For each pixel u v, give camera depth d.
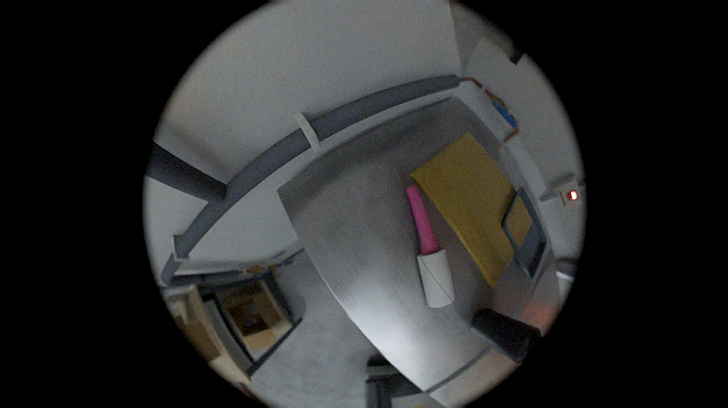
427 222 0.257
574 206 0.157
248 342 0.732
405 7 0.105
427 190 0.302
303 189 0.314
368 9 0.101
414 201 0.271
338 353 1.052
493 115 0.351
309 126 0.220
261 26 0.067
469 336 0.227
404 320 0.249
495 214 0.285
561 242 0.240
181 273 0.276
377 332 0.243
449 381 0.190
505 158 0.339
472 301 0.251
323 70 0.181
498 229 0.275
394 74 0.258
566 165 0.169
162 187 0.106
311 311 1.169
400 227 0.295
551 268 0.245
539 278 0.251
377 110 0.255
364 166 0.326
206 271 0.421
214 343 0.310
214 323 0.400
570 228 0.194
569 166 0.158
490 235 0.275
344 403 0.812
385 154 0.333
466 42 0.202
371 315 0.253
